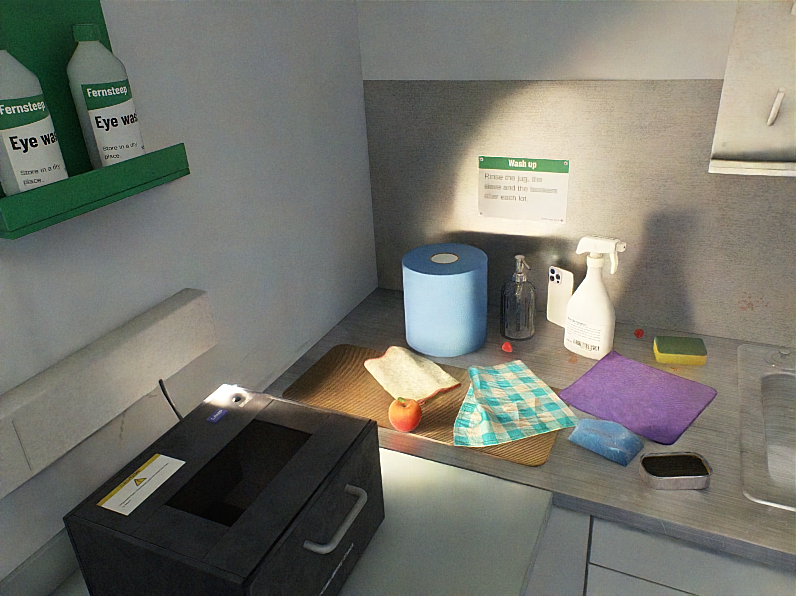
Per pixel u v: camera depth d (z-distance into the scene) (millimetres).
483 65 1417
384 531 983
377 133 1586
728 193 1317
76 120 851
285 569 726
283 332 1386
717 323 1437
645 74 1294
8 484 790
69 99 838
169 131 1012
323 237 1484
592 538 1101
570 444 1142
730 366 1341
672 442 1131
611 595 1137
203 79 1065
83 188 767
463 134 1495
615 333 1487
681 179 1342
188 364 1126
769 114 1222
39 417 814
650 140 1335
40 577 897
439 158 1545
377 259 1744
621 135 1354
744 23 1180
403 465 1115
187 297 1047
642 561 1077
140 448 1050
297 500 770
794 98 1196
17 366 834
